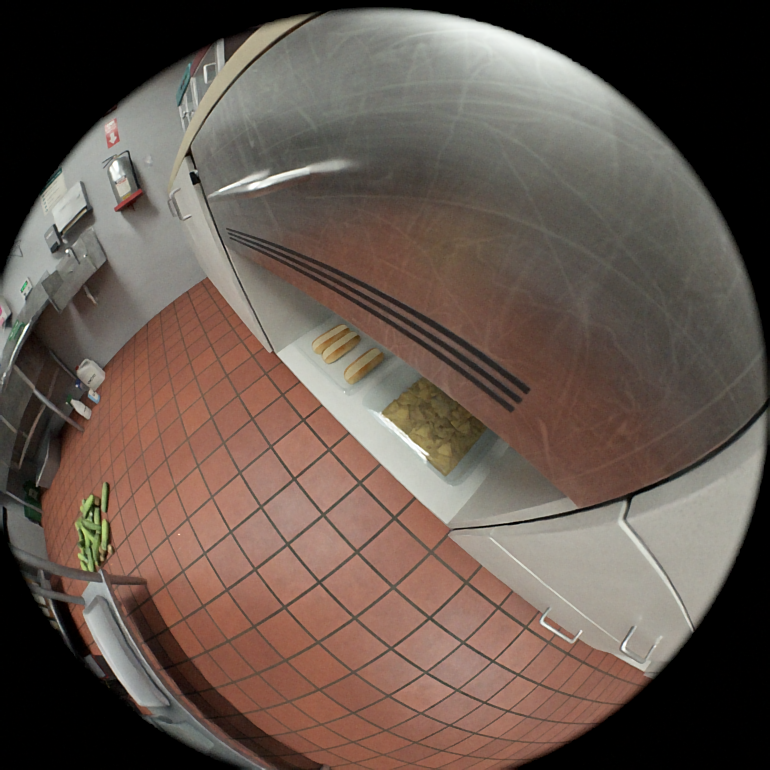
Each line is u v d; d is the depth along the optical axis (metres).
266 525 0.654
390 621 0.495
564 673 0.242
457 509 0.556
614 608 0.108
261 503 0.691
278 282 0.667
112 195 0.447
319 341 0.831
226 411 0.877
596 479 0.092
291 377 0.944
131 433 0.836
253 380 0.949
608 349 0.059
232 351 1.053
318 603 0.528
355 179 0.090
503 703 0.238
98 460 0.746
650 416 0.052
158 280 1.249
